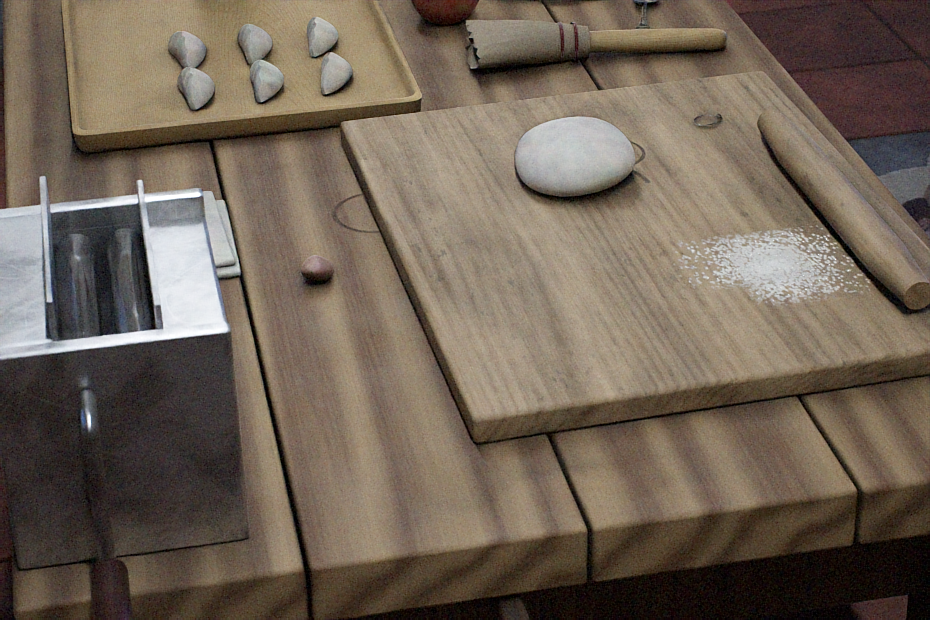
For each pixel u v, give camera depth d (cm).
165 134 173.1
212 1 201.3
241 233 159.8
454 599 125.7
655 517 126.0
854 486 128.4
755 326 141.3
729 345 139.2
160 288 124.7
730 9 197.9
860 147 350.2
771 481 129.0
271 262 155.6
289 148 173.1
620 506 127.0
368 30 193.9
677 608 137.3
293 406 137.9
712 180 161.0
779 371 136.3
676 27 194.3
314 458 132.4
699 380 135.4
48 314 115.9
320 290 151.6
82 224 131.8
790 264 148.7
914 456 131.0
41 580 121.8
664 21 195.7
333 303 149.9
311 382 140.5
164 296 123.9
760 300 144.4
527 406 133.1
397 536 124.8
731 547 128.1
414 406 137.5
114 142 172.5
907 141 351.8
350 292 151.3
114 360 116.8
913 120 359.0
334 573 122.9
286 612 123.6
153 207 132.2
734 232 153.4
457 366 137.6
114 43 192.5
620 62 187.3
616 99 174.9
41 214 125.1
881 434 133.3
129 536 122.9
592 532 125.6
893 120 359.2
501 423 132.7
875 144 351.1
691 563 128.1
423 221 156.1
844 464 131.0
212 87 180.1
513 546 124.6
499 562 125.0
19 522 120.9
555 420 133.6
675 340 139.9
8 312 119.6
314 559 123.0
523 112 173.0
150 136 172.9
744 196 158.5
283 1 200.9
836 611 241.2
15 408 117.0
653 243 152.2
